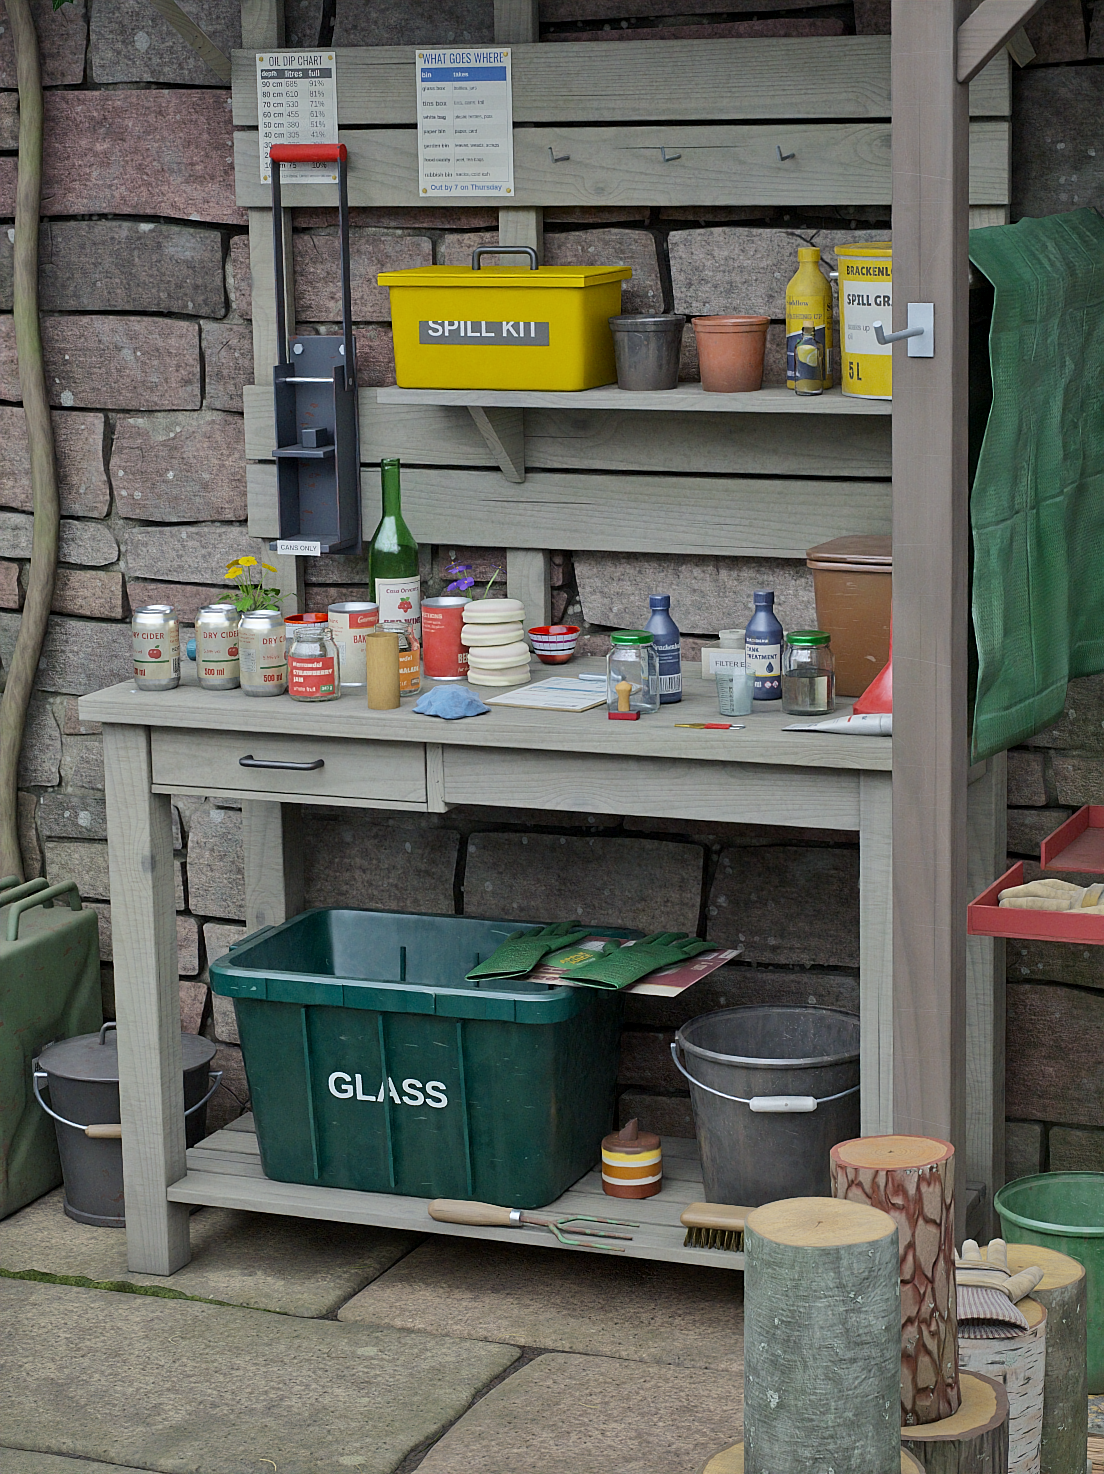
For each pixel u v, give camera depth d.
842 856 5.017
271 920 5.275
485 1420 4.440
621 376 4.806
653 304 4.969
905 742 3.973
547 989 5.098
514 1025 4.750
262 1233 5.160
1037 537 4.232
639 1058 5.208
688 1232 4.668
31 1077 5.297
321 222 5.147
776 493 4.891
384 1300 4.879
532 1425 4.420
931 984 4.017
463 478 5.073
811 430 4.853
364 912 5.198
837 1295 3.108
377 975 5.199
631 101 4.863
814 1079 4.643
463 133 4.968
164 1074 4.931
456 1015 4.752
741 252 4.897
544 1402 4.495
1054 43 4.677
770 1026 4.897
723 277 4.911
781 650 4.685
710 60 4.807
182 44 5.189
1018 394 4.086
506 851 5.230
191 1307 4.862
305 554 5.077
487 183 4.969
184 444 5.311
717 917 5.121
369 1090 4.866
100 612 5.420
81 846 5.515
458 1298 4.881
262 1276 4.976
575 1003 4.742
